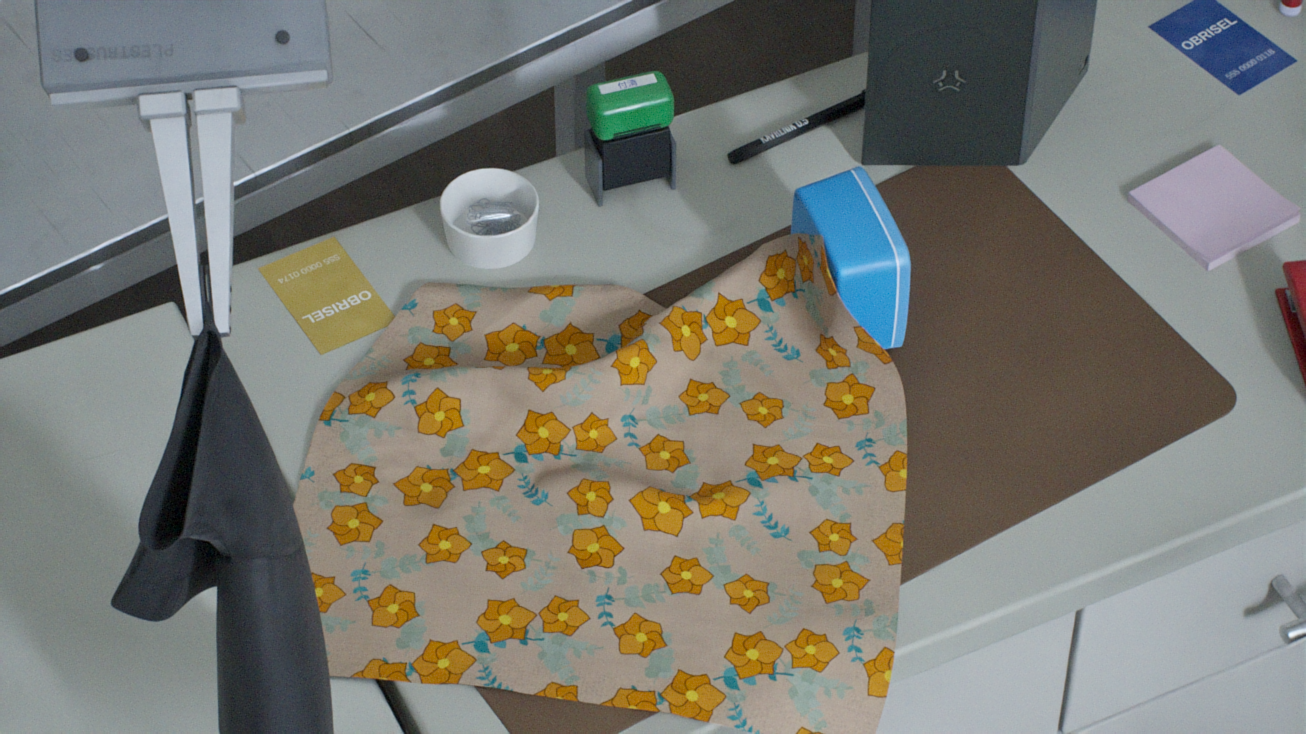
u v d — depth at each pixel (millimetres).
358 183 3465
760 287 1977
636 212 2048
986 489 1889
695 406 1933
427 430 1918
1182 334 1972
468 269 2016
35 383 1958
